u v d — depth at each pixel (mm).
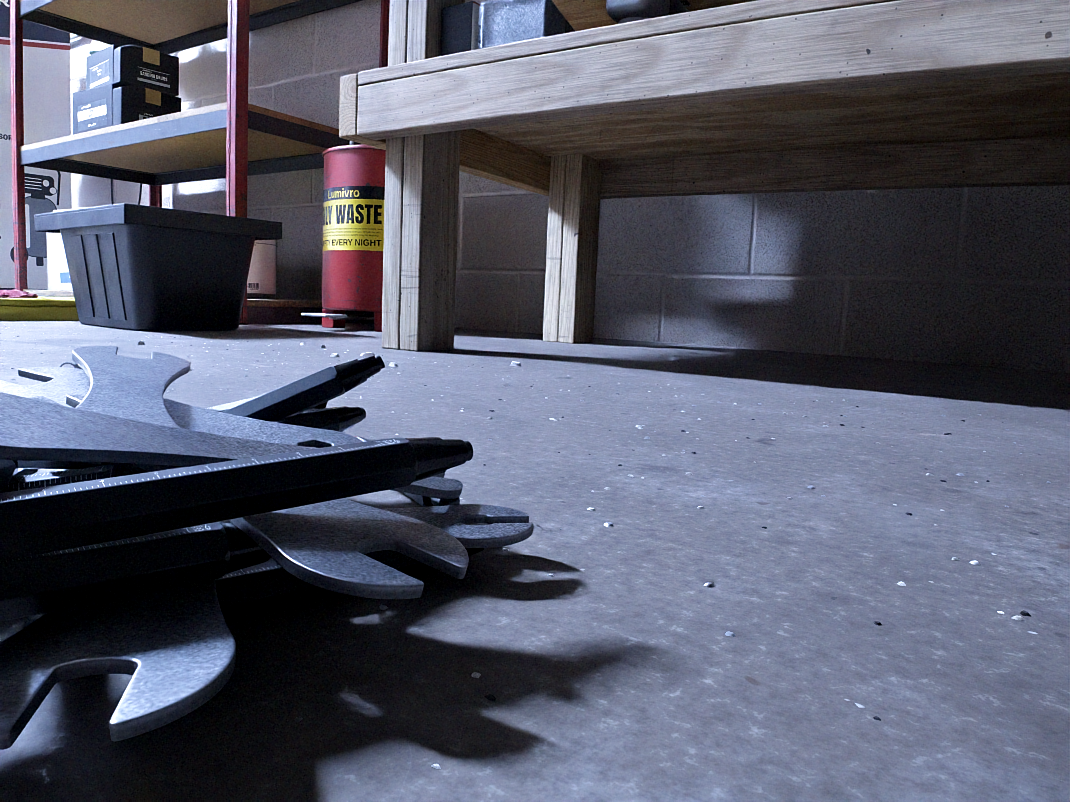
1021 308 1307
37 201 2611
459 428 450
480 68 902
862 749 132
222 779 116
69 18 2297
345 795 114
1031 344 1303
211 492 146
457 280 1997
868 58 669
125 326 1307
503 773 122
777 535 260
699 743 132
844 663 165
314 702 140
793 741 134
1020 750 132
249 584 173
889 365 1244
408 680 150
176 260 1289
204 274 1339
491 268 1934
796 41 701
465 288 1984
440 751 127
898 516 291
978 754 130
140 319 1277
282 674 150
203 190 2579
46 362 717
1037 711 146
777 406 623
